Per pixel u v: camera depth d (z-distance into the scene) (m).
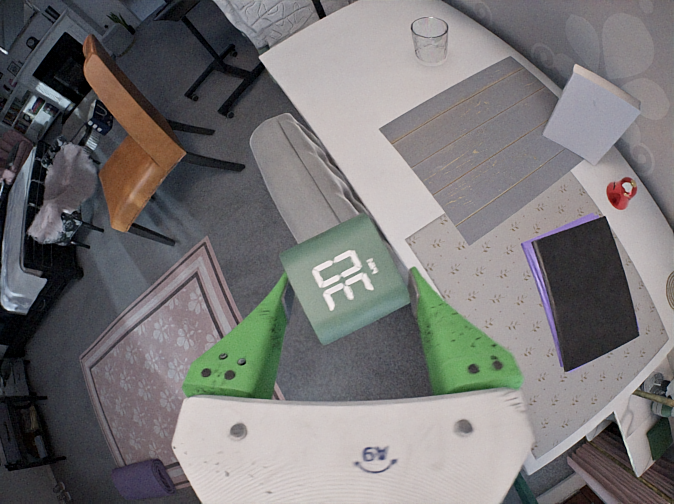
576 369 0.385
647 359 0.336
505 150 0.509
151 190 1.278
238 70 1.735
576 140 0.435
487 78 0.554
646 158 0.382
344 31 0.701
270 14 0.796
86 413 1.609
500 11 0.519
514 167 0.497
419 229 0.523
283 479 0.065
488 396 0.082
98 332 1.713
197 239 1.599
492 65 0.558
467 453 0.067
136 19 2.930
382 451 0.071
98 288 1.805
